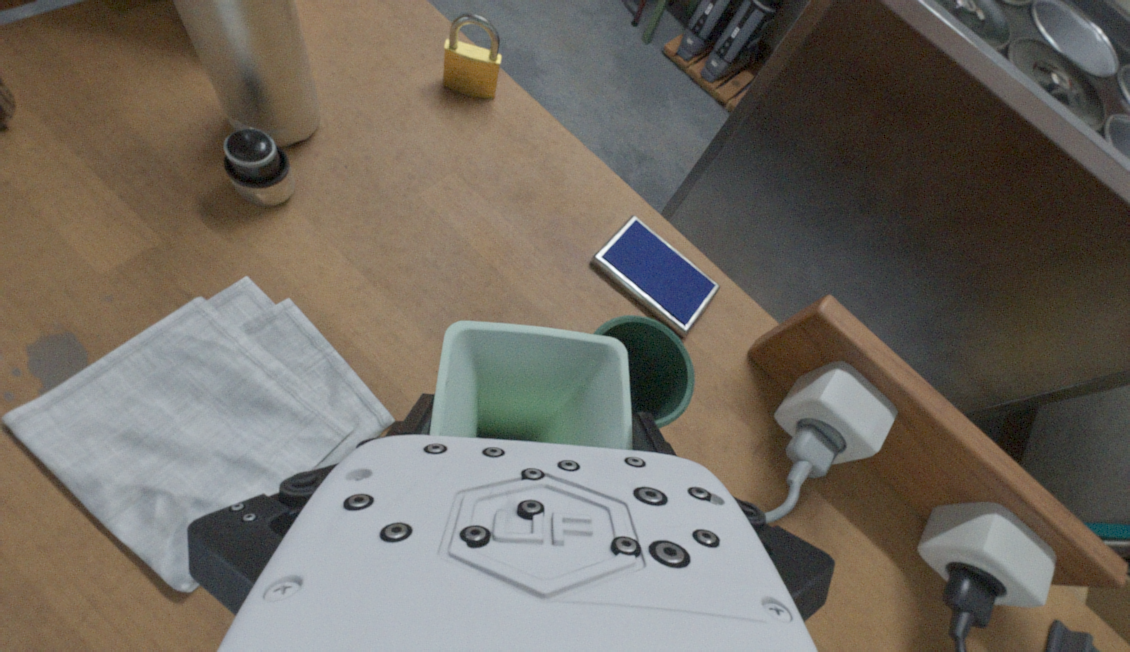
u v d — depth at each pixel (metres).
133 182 0.381
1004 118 0.847
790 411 0.416
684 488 0.126
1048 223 0.909
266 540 0.121
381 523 0.098
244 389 0.346
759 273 1.396
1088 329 0.985
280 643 0.071
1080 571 0.389
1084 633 0.439
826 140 1.048
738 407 0.456
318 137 0.438
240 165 0.359
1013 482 0.383
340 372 0.369
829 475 0.457
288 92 0.379
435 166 0.461
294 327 0.372
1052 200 0.883
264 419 0.342
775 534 0.151
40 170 0.366
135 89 0.408
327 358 0.370
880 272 1.173
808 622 0.401
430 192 0.449
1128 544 1.008
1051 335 1.035
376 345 0.387
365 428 0.358
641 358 0.391
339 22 0.491
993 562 0.376
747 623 0.085
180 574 0.295
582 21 2.029
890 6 0.838
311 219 0.409
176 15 0.443
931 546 0.415
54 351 0.327
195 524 0.123
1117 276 0.899
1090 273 0.921
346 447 0.351
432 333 0.402
